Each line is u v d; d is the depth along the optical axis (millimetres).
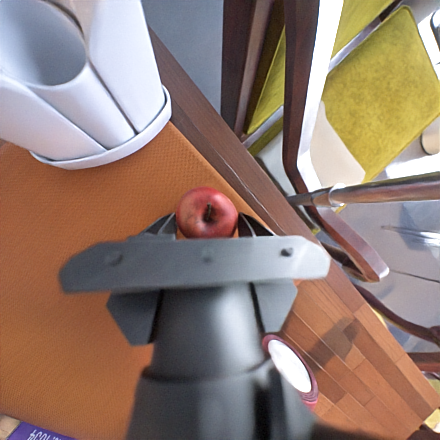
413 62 509
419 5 612
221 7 772
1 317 140
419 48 517
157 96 112
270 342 173
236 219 117
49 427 137
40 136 84
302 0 114
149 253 50
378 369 241
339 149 494
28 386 135
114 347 167
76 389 150
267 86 252
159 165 146
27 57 75
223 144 155
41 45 76
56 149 97
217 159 156
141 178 146
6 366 133
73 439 172
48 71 84
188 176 151
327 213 318
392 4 529
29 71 76
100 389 159
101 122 92
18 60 72
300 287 195
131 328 57
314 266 50
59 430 139
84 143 100
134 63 81
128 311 61
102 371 163
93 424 150
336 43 296
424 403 274
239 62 194
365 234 1103
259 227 110
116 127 102
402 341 1334
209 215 112
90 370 159
